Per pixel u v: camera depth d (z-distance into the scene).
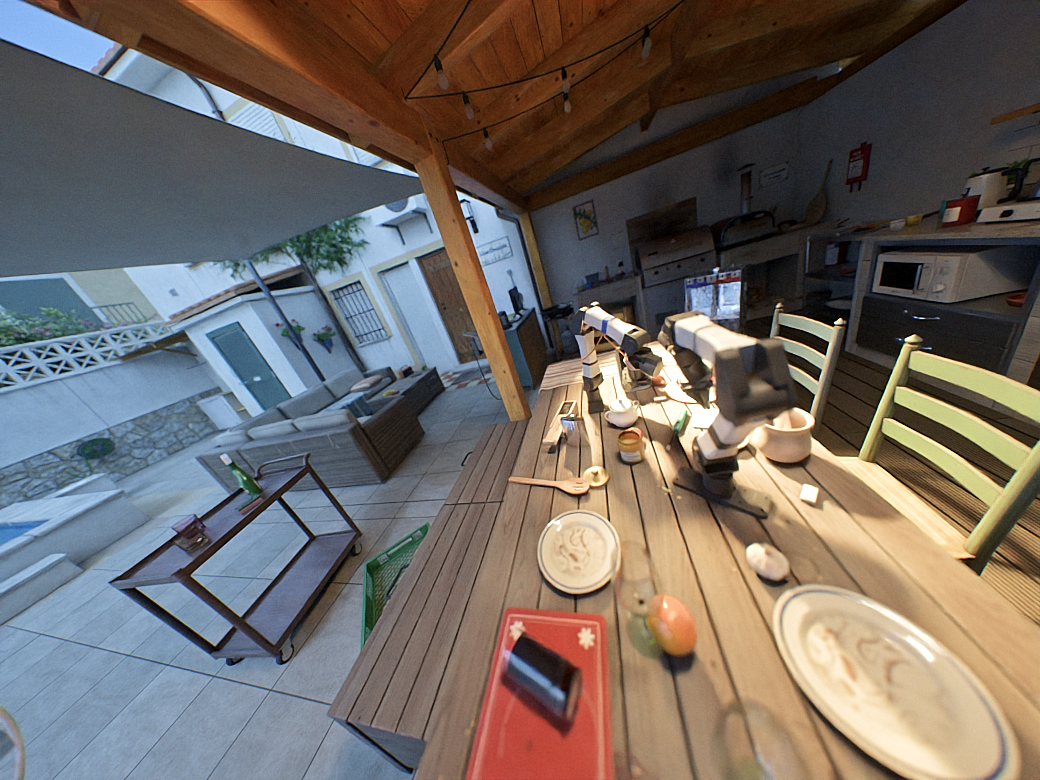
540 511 0.793
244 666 1.385
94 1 0.504
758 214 3.009
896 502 0.807
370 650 0.867
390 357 5.525
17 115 0.821
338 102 0.907
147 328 6.099
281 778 0.985
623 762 0.374
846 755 0.332
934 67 1.886
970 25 1.690
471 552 1.078
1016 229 1.226
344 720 0.736
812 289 3.110
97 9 0.516
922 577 0.447
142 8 0.534
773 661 0.414
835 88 2.578
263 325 4.271
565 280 4.232
